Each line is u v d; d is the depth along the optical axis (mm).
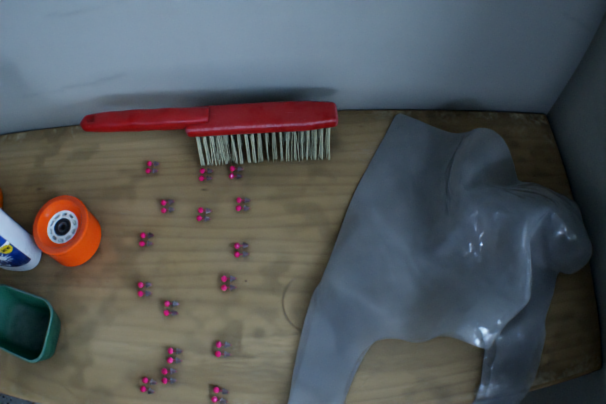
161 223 492
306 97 539
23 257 433
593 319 438
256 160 527
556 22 410
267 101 543
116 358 426
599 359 415
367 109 564
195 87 511
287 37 448
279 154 531
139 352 430
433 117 556
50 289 456
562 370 414
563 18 402
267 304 454
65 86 485
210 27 429
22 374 410
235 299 456
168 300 454
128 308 450
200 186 512
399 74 504
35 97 495
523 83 512
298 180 516
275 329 443
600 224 453
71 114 535
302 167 523
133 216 496
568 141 520
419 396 412
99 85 492
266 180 516
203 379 420
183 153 532
